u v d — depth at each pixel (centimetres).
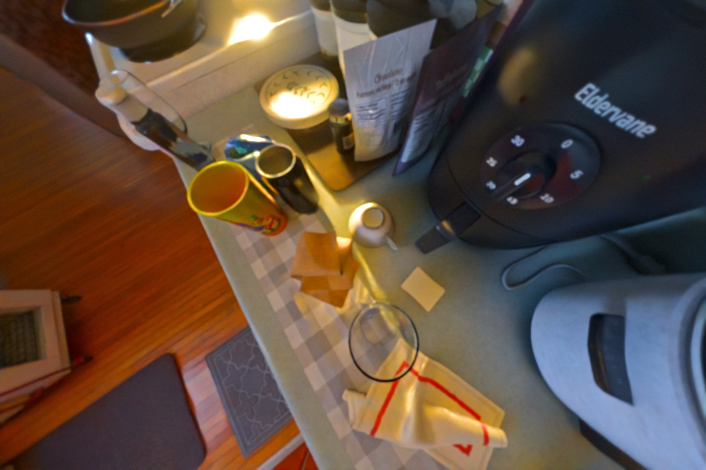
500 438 21.4
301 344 26.3
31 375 79.2
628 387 13.8
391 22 21.3
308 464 64.5
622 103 8.8
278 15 42.1
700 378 11.4
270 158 24.9
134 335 104.0
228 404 91.9
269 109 37.6
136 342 102.8
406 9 21.2
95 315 108.2
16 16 85.5
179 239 122.1
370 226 27.2
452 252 29.8
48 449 87.4
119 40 33.5
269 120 40.4
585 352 17.2
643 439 13.4
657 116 8.3
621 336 14.9
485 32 19.6
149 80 36.3
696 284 13.8
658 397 12.4
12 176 144.7
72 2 34.9
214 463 85.1
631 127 9.0
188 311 107.4
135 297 110.9
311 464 63.4
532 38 11.4
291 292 28.5
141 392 94.3
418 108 20.9
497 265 28.9
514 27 24.2
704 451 10.7
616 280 19.5
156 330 104.6
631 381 13.8
